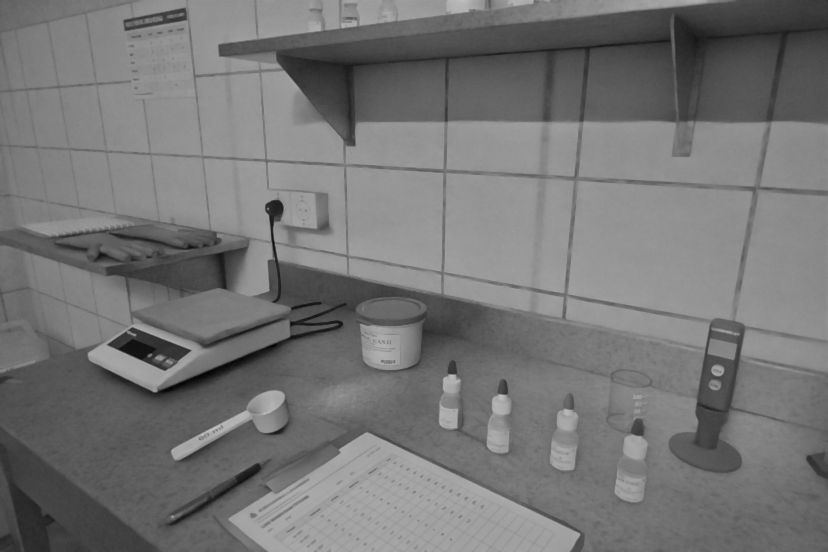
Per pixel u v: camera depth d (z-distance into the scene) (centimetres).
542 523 54.4
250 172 130.0
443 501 57.5
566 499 58.6
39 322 229.8
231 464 64.2
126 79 151.0
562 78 83.3
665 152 77.4
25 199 209.0
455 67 93.1
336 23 105.4
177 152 145.1
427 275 106.7
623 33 68.7
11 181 212.7
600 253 86.1
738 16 58.0
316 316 113.0
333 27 106.0
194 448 65.5
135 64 146.5
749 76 69.8
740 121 71.5
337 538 52.2
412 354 90.0
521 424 73.4
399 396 80.8
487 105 91.3
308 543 51.5
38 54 176.7
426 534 52.8
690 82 72.2
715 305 78.2
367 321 86.9
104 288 187.9
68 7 159.8
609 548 51.8
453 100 94.7
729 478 62.4
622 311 86.2
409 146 102.2
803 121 67.7
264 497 57.9
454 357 94.8
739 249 74.9
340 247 118.5
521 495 59.2
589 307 89.2
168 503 57.5
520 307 96.5
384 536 52.5
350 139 109.4
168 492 59.2
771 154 70.3
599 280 87.2
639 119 78.4
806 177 68.8
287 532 52.9
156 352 85.5
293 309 119.0
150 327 93.4
